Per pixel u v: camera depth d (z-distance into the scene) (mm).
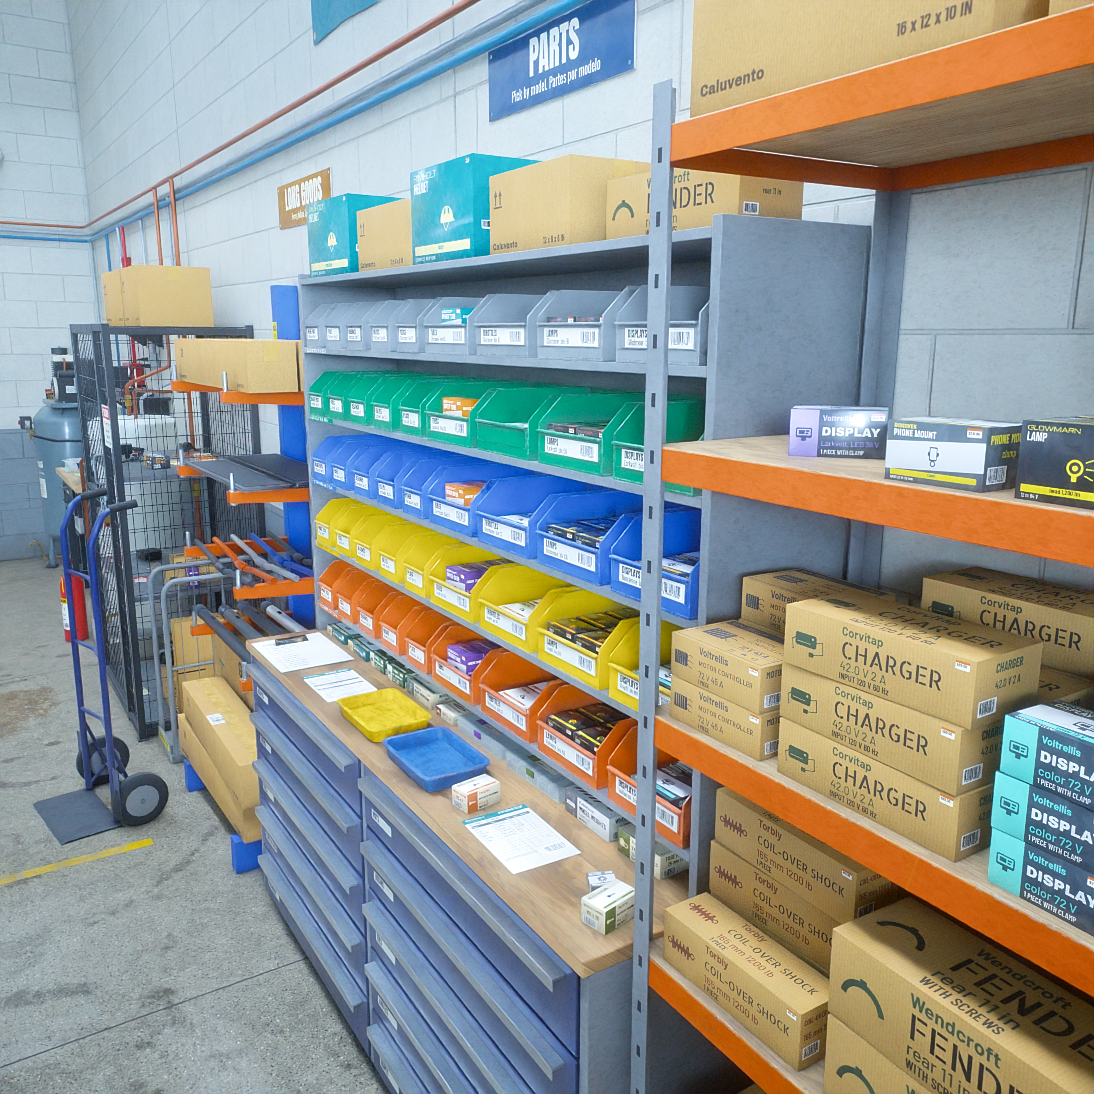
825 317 1500
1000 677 978
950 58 884
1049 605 1146
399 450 2734
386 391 2506
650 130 1940
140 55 5626
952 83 884
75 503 3733
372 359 3020
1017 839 932
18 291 7600
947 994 1044
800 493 1090
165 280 4228
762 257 1409
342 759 2288
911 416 1498
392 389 2514
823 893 1278
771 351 1452
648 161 1955
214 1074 2467
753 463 1148
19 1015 2684
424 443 2262
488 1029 1799
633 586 1625
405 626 2530
